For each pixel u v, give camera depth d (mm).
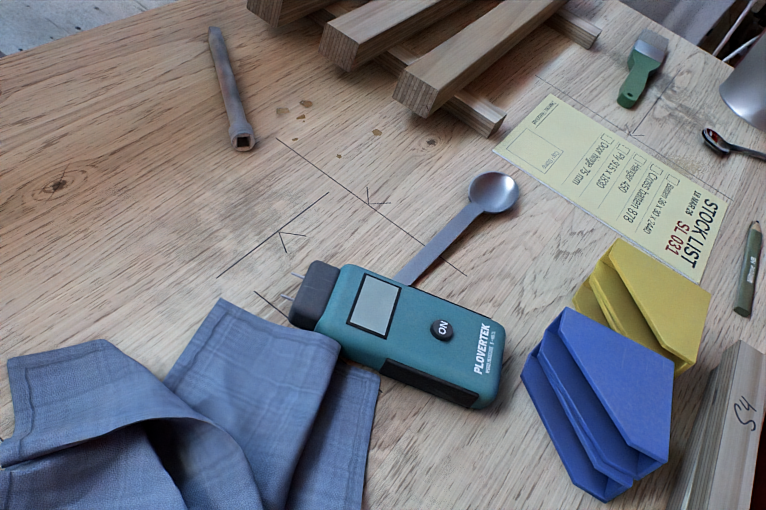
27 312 360
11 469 300
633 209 596
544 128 641
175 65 538
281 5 566
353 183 509
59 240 396
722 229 623
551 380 404
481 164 576
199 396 353
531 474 388
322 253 452
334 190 498
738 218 644
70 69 498
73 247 396
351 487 343
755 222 640
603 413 392
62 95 477
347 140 542
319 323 388
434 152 567
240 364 373
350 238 470
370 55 585
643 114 727
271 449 335
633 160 652
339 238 467
